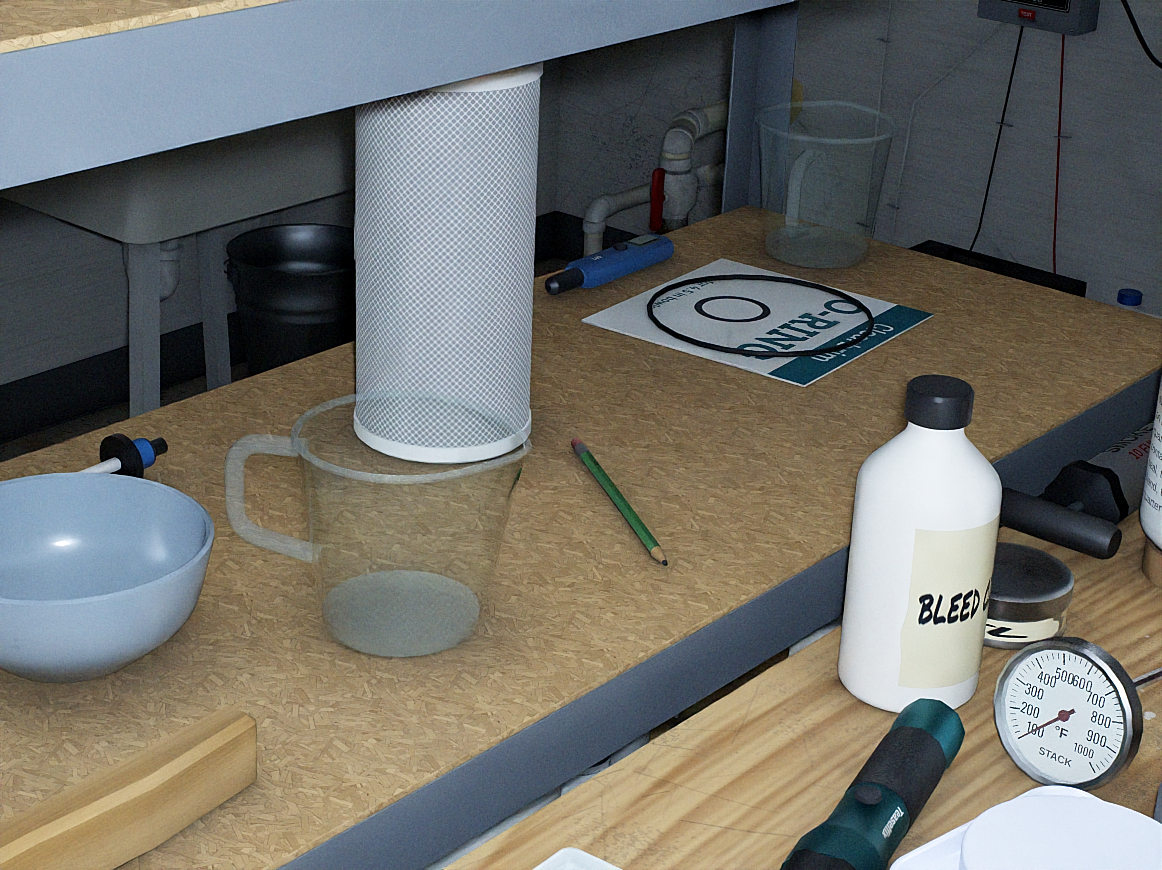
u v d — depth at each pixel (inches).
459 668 43.47
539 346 60.17
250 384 56.77
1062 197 147.71
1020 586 46.86
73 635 40.39
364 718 41.55
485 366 51.72
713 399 57.11
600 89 171.82
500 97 49.19
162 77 30.12
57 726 40.83
